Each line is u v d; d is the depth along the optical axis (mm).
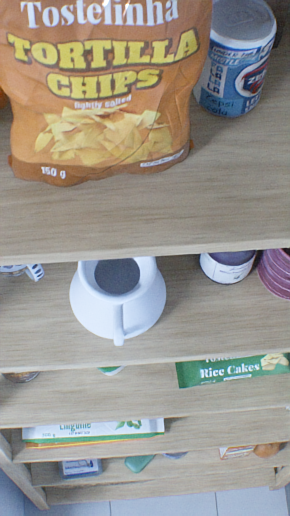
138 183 679
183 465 1776
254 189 680
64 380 1214
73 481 1747
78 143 605
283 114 724
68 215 661
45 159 635
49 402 1195
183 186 679
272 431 1493
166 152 643
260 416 1507
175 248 653
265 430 1493
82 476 1727
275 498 2189
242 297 968
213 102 699
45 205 665
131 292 875
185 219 663
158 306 924
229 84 672
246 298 967
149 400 1203
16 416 1181
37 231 652
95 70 526
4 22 501
